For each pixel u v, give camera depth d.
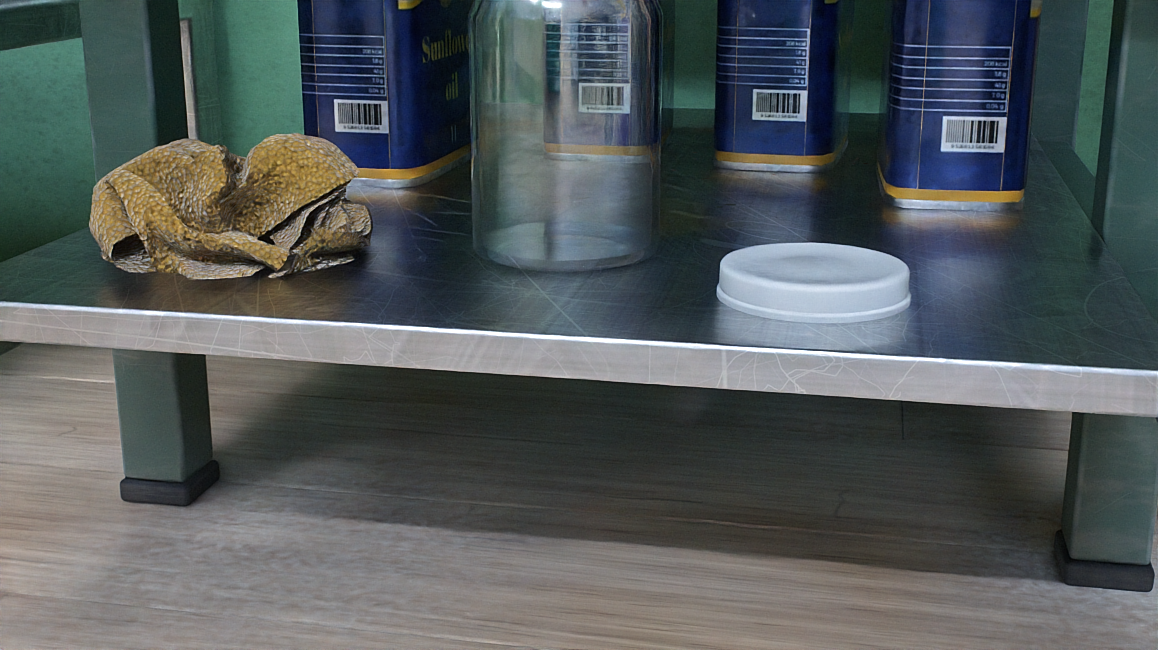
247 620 0.606
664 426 0.831
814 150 0.729
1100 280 0.522
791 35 0.715
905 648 0.583
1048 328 0.463
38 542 0.681
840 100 0.751
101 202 0.534
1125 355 0.435
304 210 0.563
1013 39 0.620
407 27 0.677
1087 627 0.600
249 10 1.063
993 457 0.784
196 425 0.726
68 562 0.660
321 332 0.473
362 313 0.481
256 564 0.658
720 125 0.739
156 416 0.710
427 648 0.583
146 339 0.487
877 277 0.482
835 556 0.666
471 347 0.463
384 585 0.638
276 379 0.915
